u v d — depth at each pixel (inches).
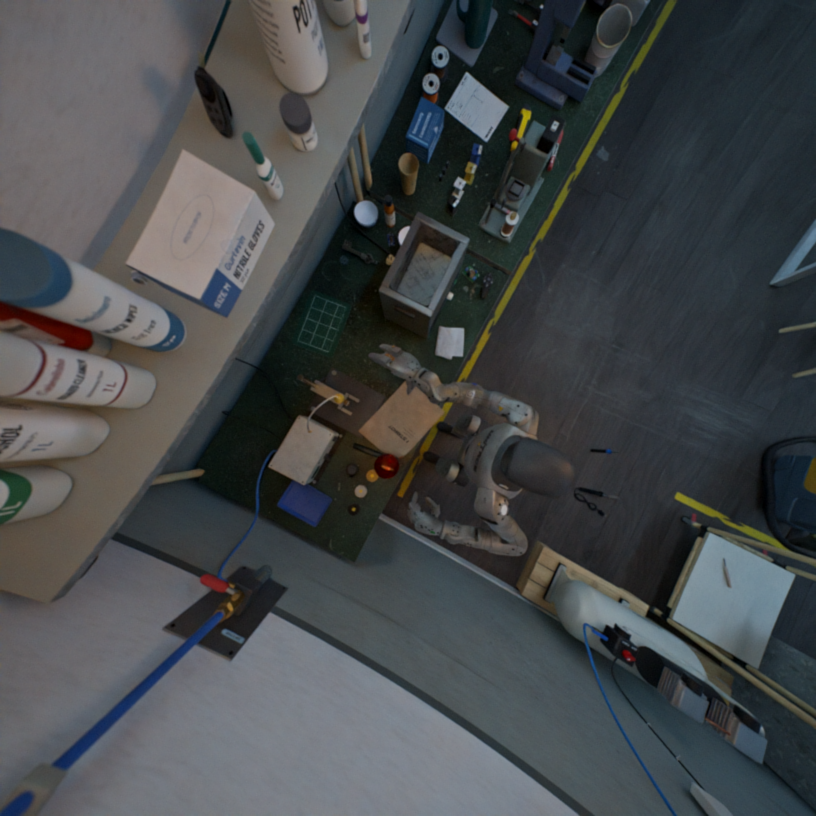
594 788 30.69
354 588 37.01
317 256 44.04
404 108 44.28
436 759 23.70
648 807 33.16
